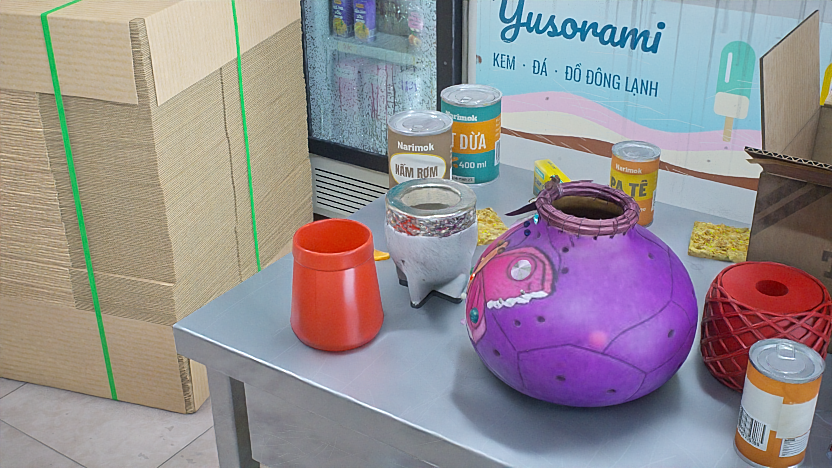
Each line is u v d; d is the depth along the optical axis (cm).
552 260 78.3
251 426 96.1
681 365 81.2
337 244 93.8
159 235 185.4
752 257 90.0
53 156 184.4
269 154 222.8
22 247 197.6
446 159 112.7
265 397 93.0
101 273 194.2
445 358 89.5
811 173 79.0
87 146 181.0
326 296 88.1
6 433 199.0
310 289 88.3
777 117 88.4
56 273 197.3
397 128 111.8
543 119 221.2
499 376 81.7
